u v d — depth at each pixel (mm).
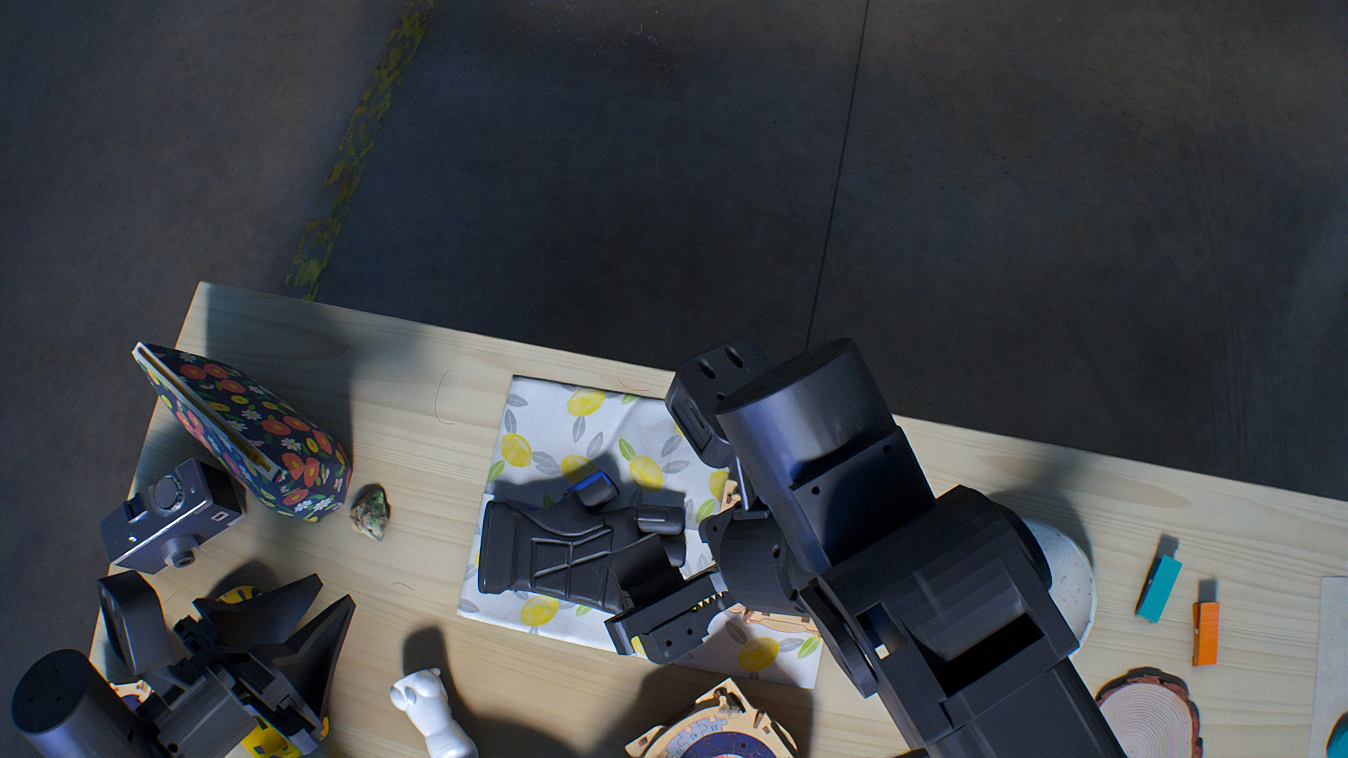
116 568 740
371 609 706
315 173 1816
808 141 1707
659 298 1637
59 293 1819
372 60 1898
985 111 1692
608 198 1713
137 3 2111
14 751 1476
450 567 711
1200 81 1671
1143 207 1594
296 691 461
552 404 744
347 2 1973
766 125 1728
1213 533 648
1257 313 1501
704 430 417
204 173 1862
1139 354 1506
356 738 672
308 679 499
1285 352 1470
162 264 1798
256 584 722
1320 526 635
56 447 1690
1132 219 1589
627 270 1661
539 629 687
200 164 1872
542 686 674
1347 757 554
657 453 722
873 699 645
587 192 1722
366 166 1804
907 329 1570
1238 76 1667
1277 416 1436
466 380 760
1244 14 1719
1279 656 607
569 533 680
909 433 706
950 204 1636
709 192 1694
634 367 747
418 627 698
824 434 336
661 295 1638
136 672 410
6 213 1935
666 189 1705
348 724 677
